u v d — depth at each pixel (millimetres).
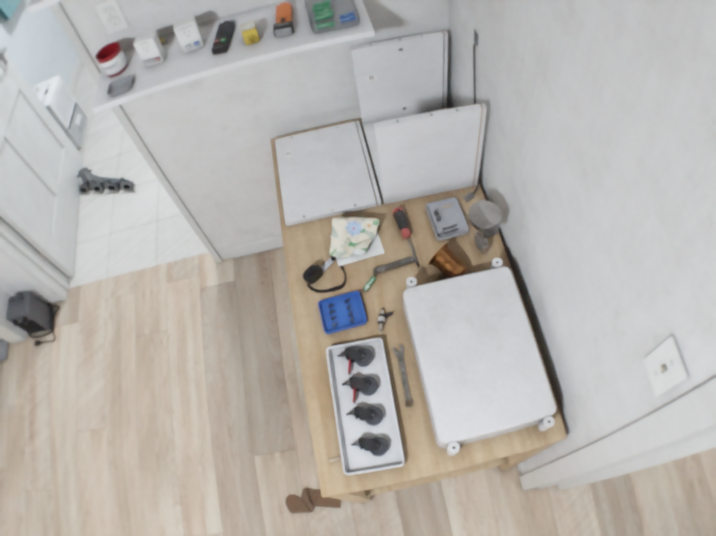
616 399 901
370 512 1834
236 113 1653
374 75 1522
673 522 1628
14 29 2524
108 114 3105
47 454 2052
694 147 521
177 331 2286
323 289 1450
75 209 2681
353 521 1824
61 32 3153
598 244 873
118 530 1866
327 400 1300
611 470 1243
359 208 1555
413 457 1207
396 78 1549
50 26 2985
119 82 1219
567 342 1133
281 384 2117
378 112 1671
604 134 750
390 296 1416
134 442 2053
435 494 1839
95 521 1889
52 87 2654
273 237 2355
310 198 1581
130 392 2167
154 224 2595
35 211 2236
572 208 955
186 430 2061
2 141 1983
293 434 2014
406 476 1187
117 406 2140
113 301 2404
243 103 1620
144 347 2266
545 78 915
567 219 993
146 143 1671
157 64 1237
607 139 744
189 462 1993
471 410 1167
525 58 981
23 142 2186
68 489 1965
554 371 1264
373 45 1421
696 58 464
